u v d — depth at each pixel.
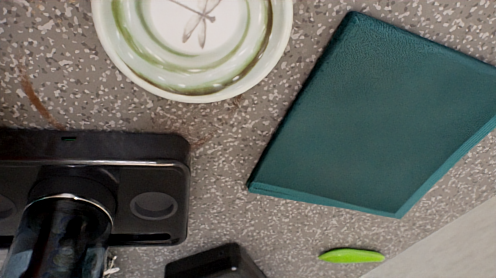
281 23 0.190
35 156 0.224
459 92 0.250
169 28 0.198
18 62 0.210
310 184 0.299
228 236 0.356
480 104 0.260
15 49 0.205
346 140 0.270
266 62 0.204
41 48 0.206
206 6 0.192
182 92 0.212
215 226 0.342
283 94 0.248
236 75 0.214
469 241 0.875
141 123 0.250
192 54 0.209
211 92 0.214
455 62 0.233
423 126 0.269
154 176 0.246
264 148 0.280
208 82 0.216
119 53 0.190
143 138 0.249
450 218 0.382
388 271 1.013
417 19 0.222
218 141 0.270
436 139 0.281
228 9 0.195
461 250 0.882
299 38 0.221
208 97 0.214
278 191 0.300
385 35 0.214
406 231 0.390
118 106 0.238
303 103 0.241
